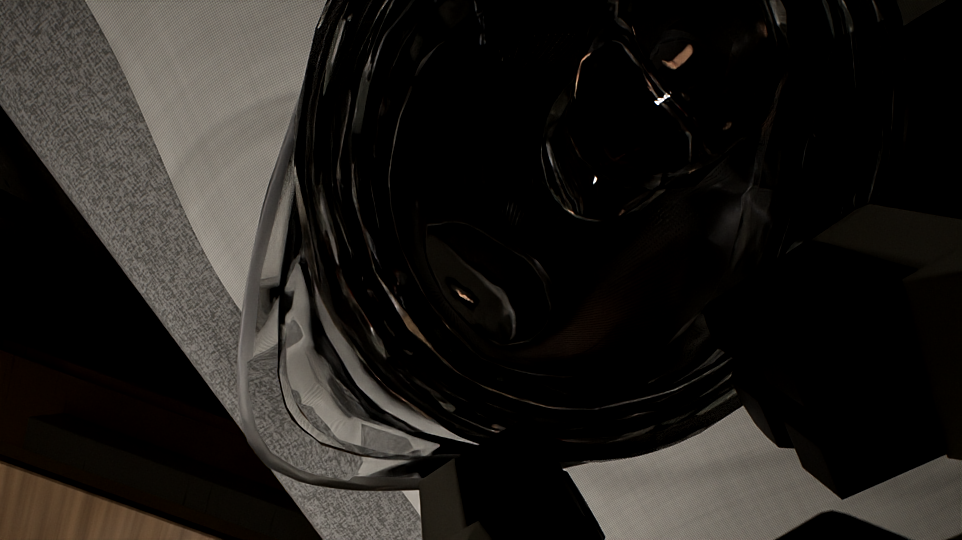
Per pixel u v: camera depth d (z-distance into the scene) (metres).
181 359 1.080
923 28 0.151
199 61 0.203
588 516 0.070
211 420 0.968
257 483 0.967
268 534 0.895
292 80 0.203
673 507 0.235
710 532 0.237
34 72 0.206
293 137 0.092
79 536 0.428
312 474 0.111
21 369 0.945
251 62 0.202
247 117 0.206
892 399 0.051
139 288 0.226
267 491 0.941
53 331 1.074
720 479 0.232
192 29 0.200
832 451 0.053
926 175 0.141
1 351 0.940
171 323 0.227
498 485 0.060
